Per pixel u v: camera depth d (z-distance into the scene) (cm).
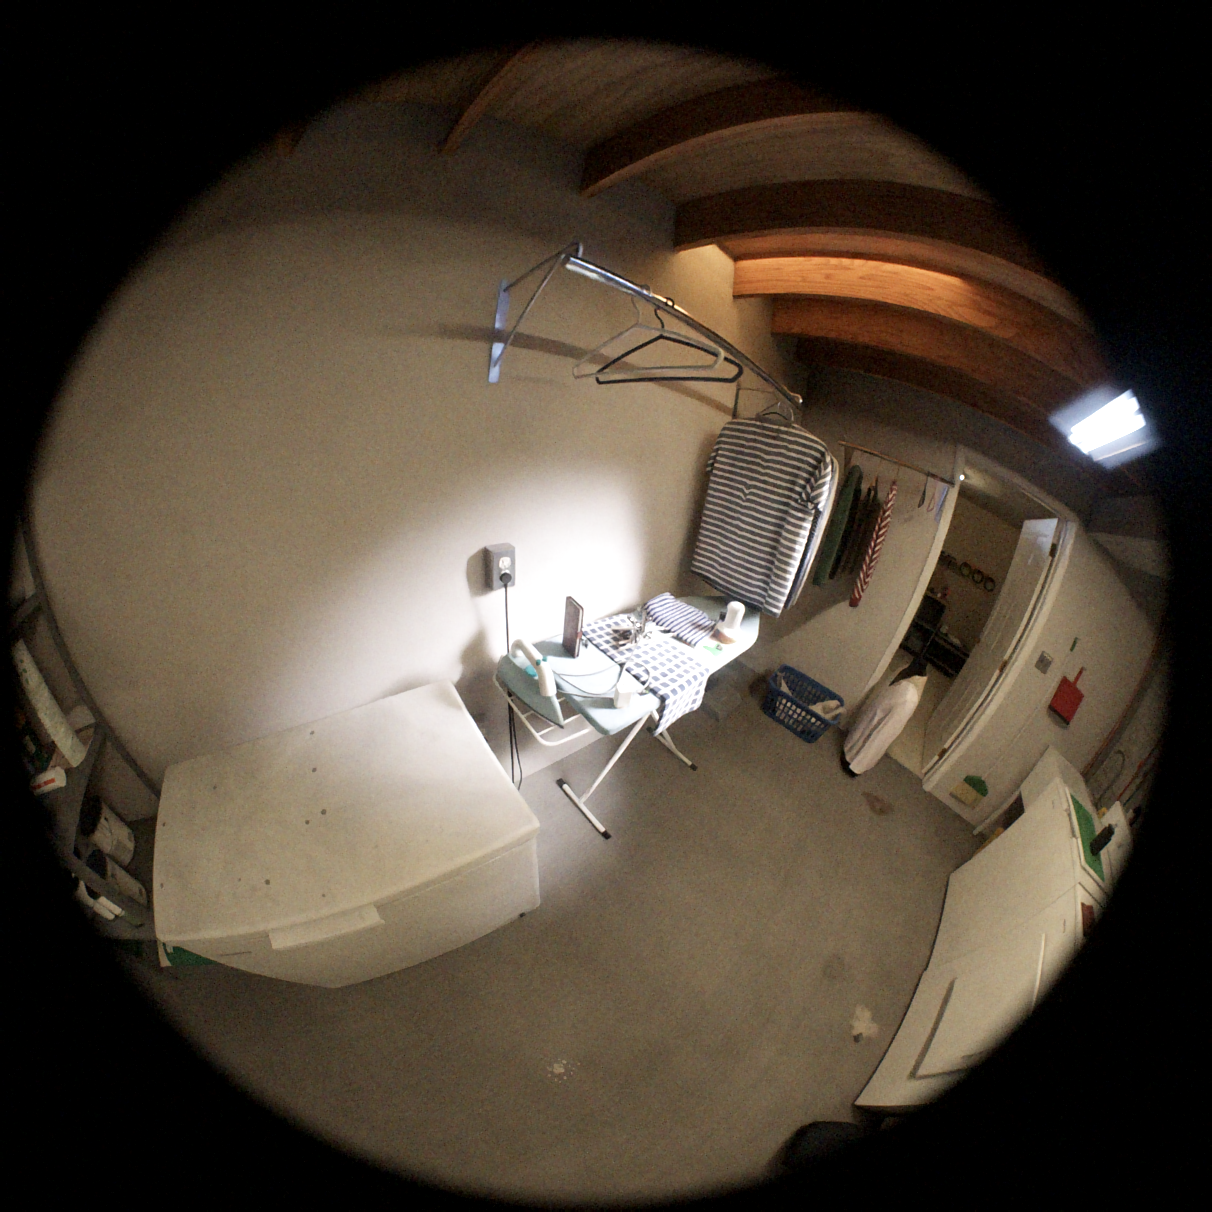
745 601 128.8
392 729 64.6
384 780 53.2
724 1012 55.8
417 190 20.8
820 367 138.8
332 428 46.1
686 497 127.3
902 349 64.3
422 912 45.0
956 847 88.8
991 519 196.2
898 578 144.4
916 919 63.7
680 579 152.6
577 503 96.3
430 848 44.1
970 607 248.2
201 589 37.5
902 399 106.4
